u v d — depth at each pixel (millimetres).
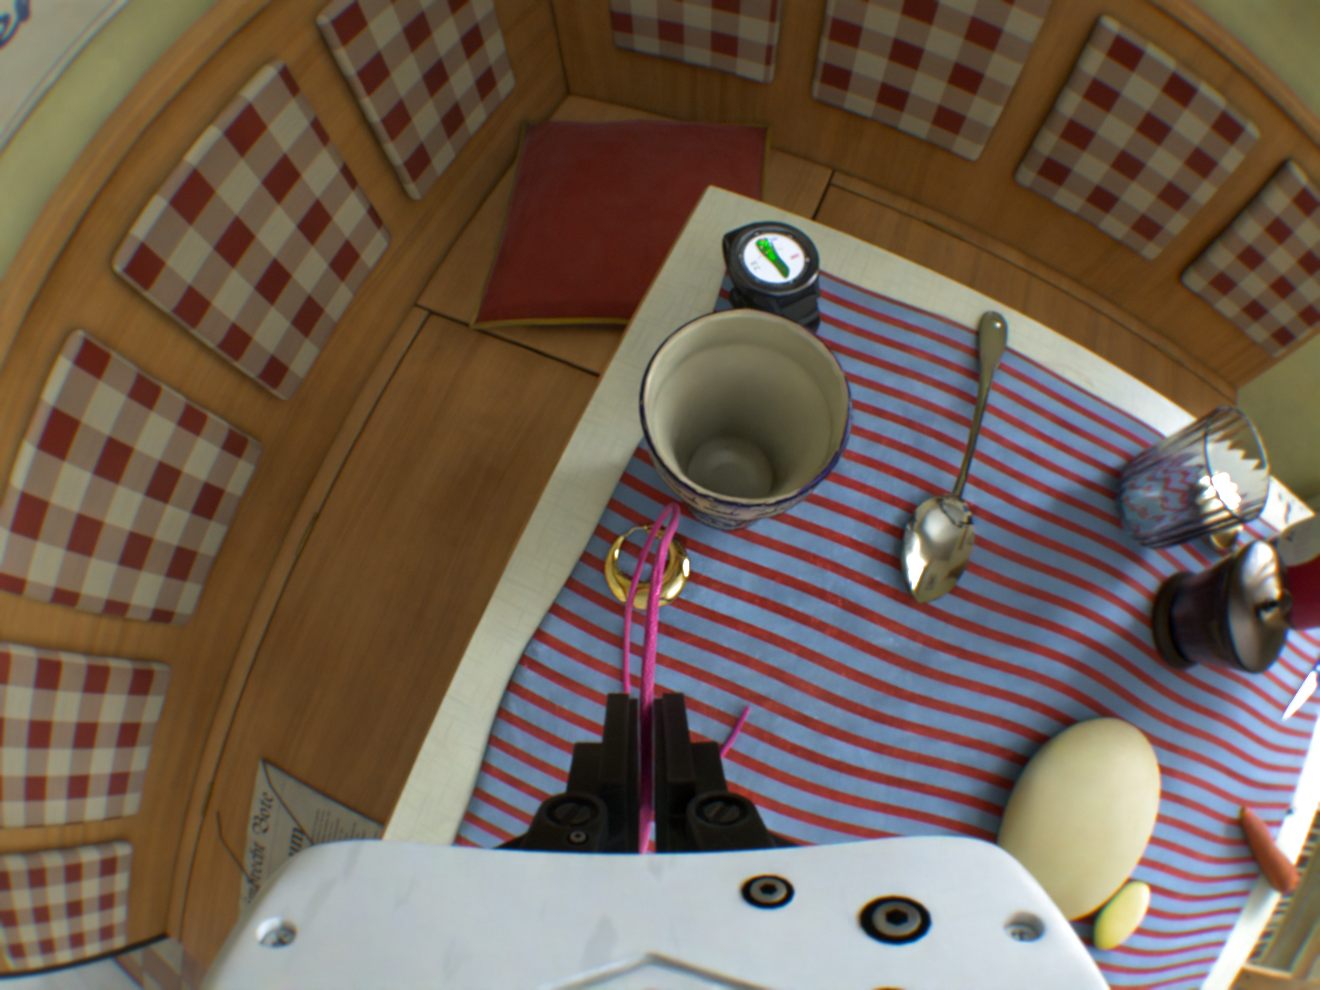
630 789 108
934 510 336
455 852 68
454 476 707
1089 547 331
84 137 264
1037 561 331
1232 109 340
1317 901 623
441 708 325
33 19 130
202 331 439
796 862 67
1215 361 687
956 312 375
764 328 251
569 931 55
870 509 344
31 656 318
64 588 353
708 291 384
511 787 312
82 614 397
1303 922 626
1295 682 289
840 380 236
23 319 253
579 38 739
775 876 64
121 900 427
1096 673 311
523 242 696
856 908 58
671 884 64
